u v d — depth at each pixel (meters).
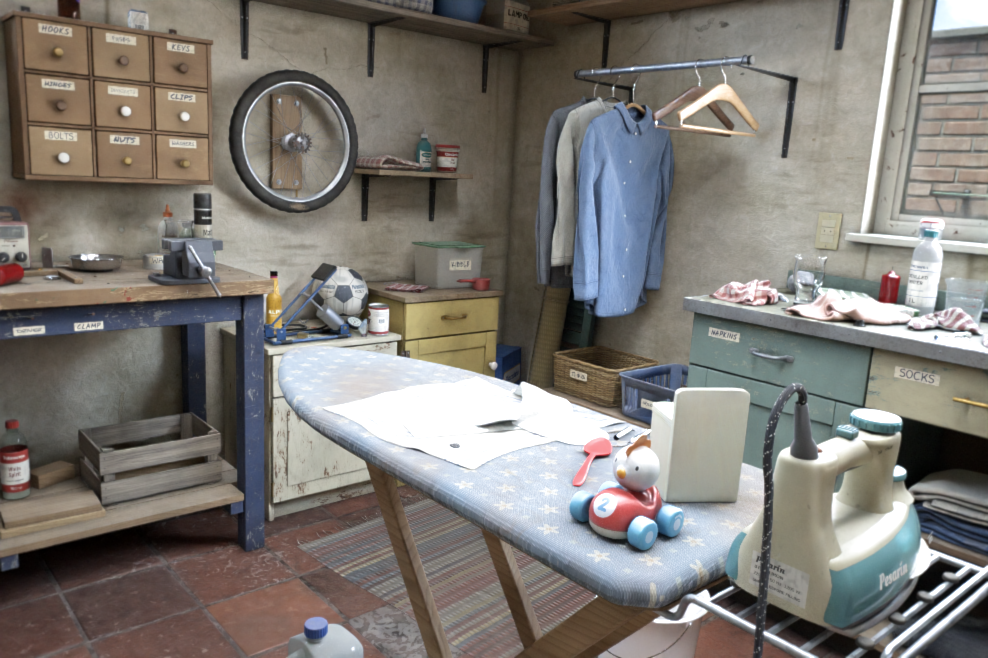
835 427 2.003
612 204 2.725
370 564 2.460
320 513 2.810
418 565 1.131
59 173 2.304
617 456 0.787
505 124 3.598
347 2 2.707
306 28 2.900
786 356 2.086
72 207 2.507
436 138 3.365
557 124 2.753
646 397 2.711
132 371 2.722
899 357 1.868
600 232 2.718
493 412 1.140
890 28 2.364
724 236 2.850
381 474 1.166
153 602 2.195
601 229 2.714
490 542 1.243
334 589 2.313
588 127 2.607
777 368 2.112
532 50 3.510
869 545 0.648
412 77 3.232
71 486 2.448
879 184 2.508
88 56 2.302
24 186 2.410
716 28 2.801
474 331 3.162
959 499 1.875
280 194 2.845
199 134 2.547
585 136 2.611
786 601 0.639
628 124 2.704
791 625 2.230
